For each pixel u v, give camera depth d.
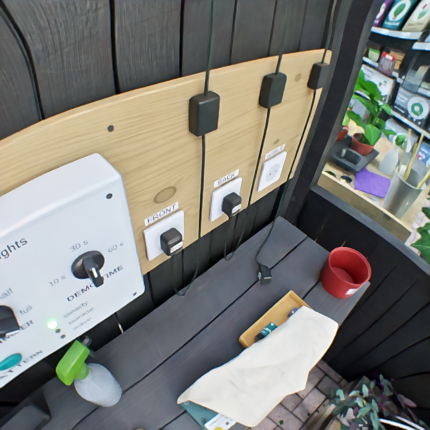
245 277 0.820
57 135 0.288
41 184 0.284
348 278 0.840
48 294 0.325
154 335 0.686
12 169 0.268
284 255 0.886
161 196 0.465
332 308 0.771
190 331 0.700
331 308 0.771
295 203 1.146
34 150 0.277
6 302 0.278
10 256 0.255
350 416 1.091
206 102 0.381
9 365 0.329
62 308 0.357
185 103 0.387
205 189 0.544
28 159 0.278
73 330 0.402
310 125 0.776
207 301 0.759
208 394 0.554
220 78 0.405
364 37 0.682
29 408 0.480
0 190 0.269
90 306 0.399
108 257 0.366
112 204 0.319
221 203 0.601
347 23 0.670
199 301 0.757
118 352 0.648
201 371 0.636
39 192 0.276
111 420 0.530
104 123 0.320
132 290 0.454
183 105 0.387
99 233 0.330
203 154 0.451
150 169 0.413
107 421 0.528
